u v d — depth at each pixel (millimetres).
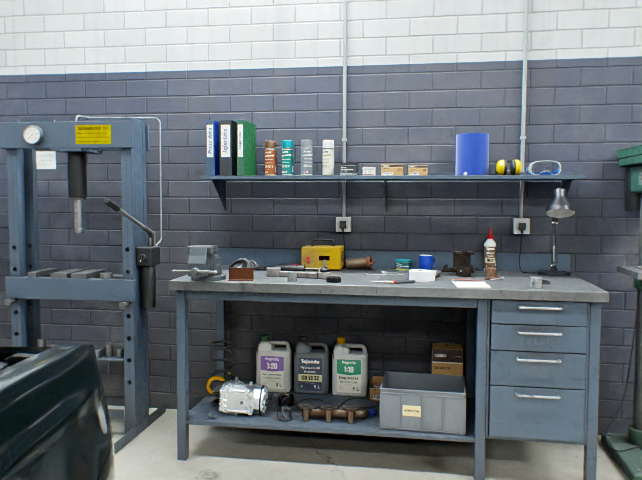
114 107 3805
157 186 3793
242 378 3784
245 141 3422
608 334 3436
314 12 3579
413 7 3491
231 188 3721
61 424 1108
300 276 3137
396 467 3044
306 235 3667
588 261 3429
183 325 3069
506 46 3426
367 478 2924
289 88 3629
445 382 3212
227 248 3718
